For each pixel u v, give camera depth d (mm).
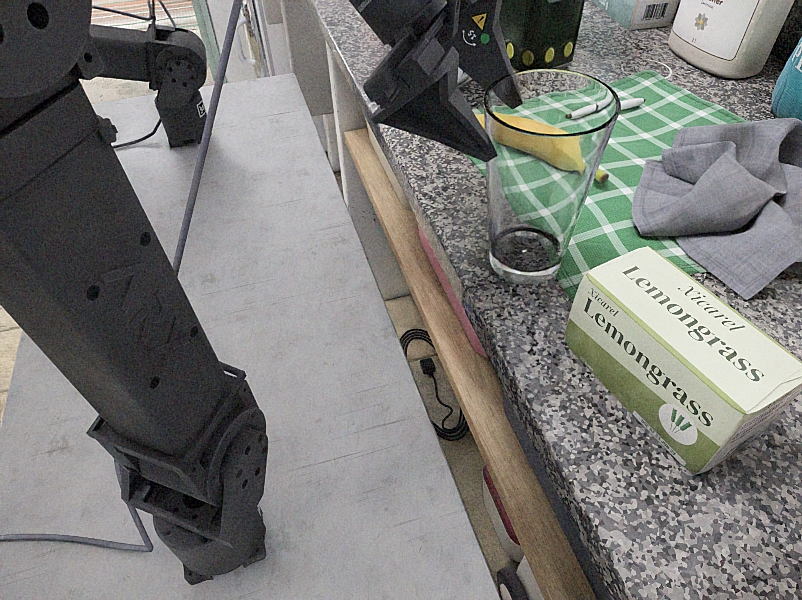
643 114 638
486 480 1110
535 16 664
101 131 181
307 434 453
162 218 654
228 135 782
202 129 761
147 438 280
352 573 379
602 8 859
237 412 319
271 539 396
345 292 564
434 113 354
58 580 380
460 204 530
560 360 401
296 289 568
